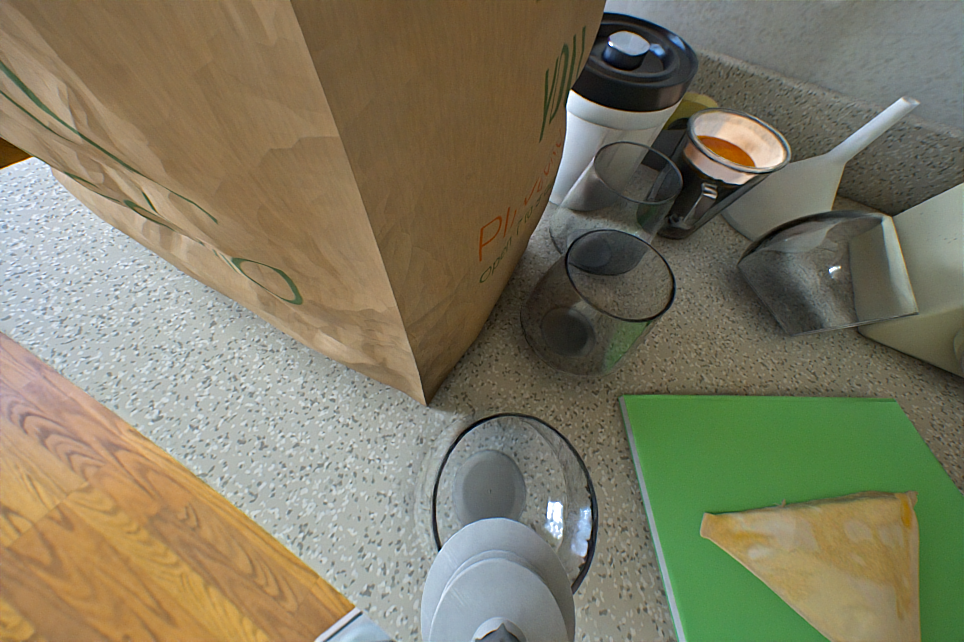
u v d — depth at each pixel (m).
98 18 0.051
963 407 0.289
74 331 0.239
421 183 0.084
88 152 0.098
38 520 0.879
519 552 0.096
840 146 0.315
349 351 0.180
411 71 0.065
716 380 0.275
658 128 0.291
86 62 0.057
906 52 0.333
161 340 0.242
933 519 0.233
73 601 0.817
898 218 0.334
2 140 1.450
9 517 0.878
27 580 0.828
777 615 0.197
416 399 0.230
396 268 0.095
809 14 0.343
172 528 0.891
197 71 0.055
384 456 0.220
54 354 0.231
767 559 0.202
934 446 0.269
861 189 0.401
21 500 0.895
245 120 0.061
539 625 0.082
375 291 0.105
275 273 0.117
